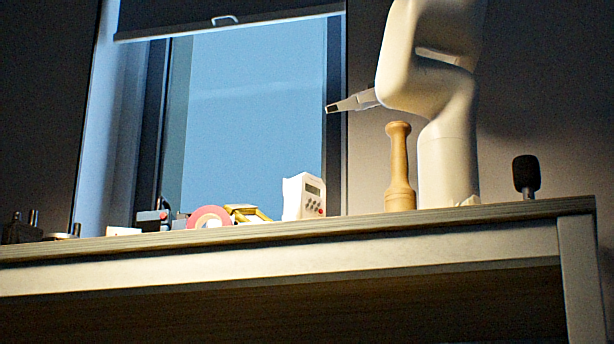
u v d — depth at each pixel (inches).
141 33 106.94
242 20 104.44
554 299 70.89
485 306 72.40
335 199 99.67
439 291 70.04
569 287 56.91
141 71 111.13
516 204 59.62
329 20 109.20
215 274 62.97
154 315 75.58
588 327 55.69
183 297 72.15
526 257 58.60
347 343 80.31
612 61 89.32
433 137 66.45
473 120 67.60
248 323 76.68
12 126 102.47
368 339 79.34
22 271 66.48
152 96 110.53
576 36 91.27
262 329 77.82
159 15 107.97
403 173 73.49
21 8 109.20
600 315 55.81
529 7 93.79
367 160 90.95
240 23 104.34
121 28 108.47
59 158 99.32
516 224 59.61
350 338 79.23
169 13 107.76
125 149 107.09
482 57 92.69
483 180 87.37
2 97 104.44
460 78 68.27
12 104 103.72
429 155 66.13
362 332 77.92
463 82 68.23
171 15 107.57
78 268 65.55
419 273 60.90
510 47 92.43
